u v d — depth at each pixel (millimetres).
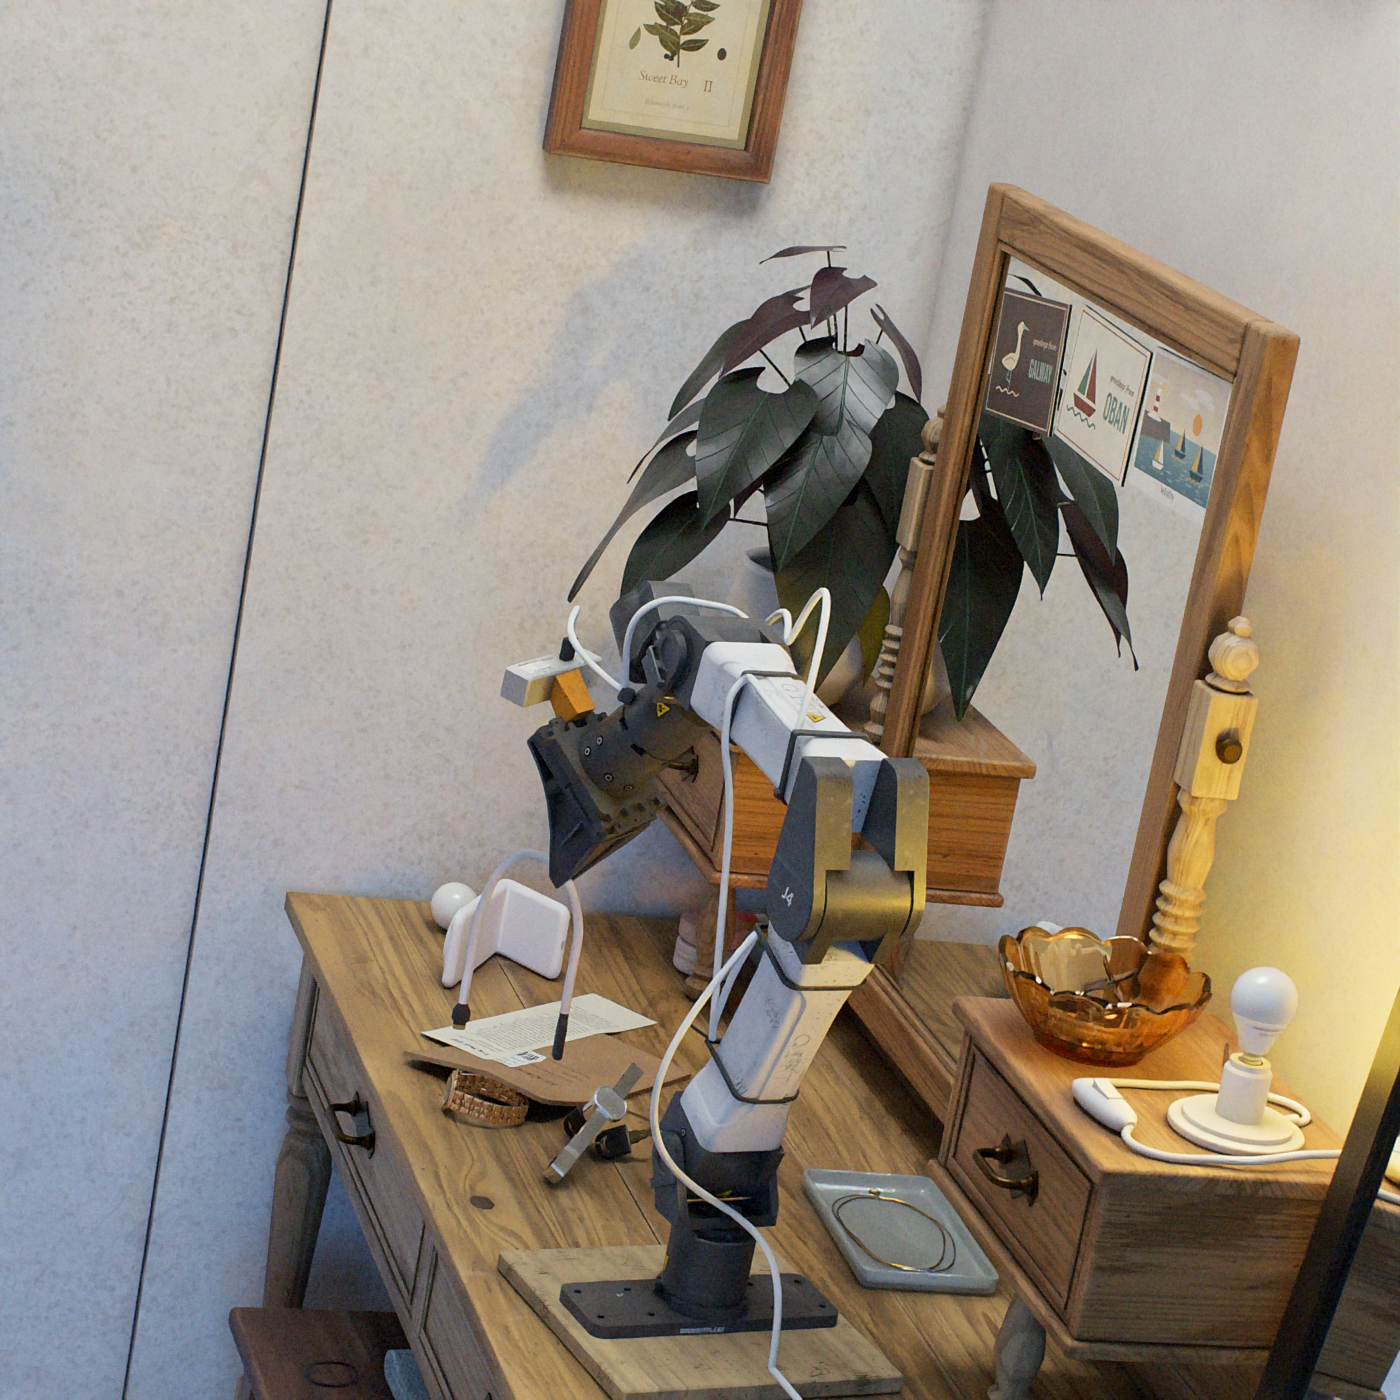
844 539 3299
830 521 3300
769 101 3451
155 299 3401
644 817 2875
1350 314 2750
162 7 3326
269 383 3451
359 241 3421
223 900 3575
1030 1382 2679
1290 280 2850
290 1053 3547
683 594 2834
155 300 3401
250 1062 3631
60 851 3531
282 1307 3588
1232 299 2945
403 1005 3302
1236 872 2846
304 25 3363
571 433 3528
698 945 3429
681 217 3493
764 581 3353
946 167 3546
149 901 3569
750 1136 2705
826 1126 3201
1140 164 3141
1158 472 2799
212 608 3500
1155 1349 2496
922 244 3562
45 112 3326
